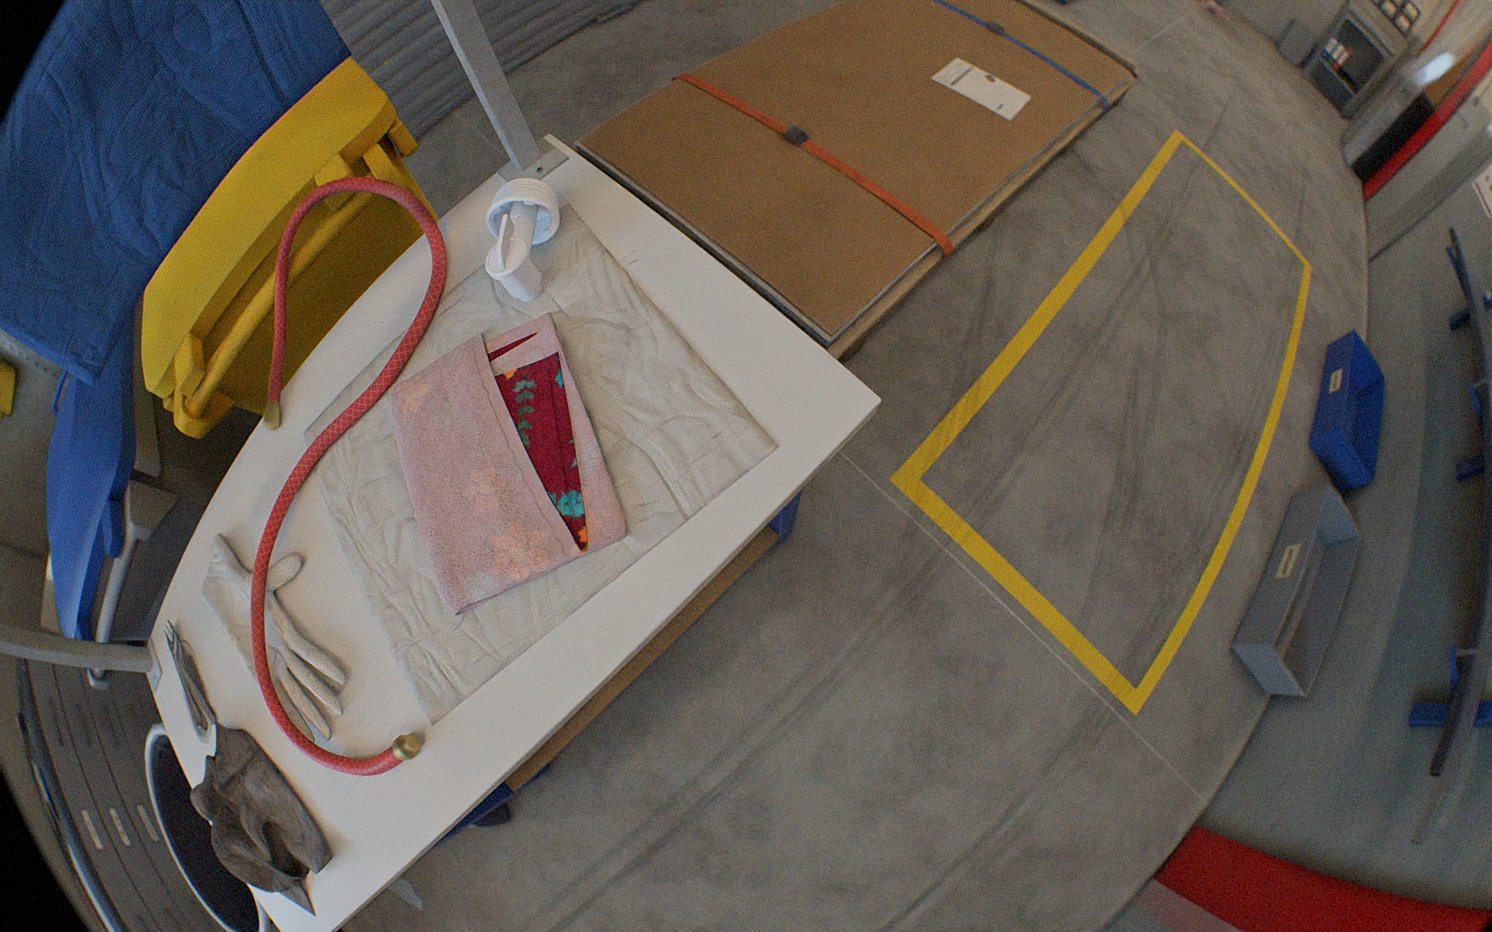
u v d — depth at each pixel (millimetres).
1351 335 1208
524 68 1647
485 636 320
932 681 1074
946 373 1274
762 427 367
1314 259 1507
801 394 374
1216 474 1213
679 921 893
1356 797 483
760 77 1391
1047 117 1390
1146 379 1288
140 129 69
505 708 308
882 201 1247
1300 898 411
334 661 306
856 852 959
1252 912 500
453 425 347
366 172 431
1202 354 1320
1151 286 1380
